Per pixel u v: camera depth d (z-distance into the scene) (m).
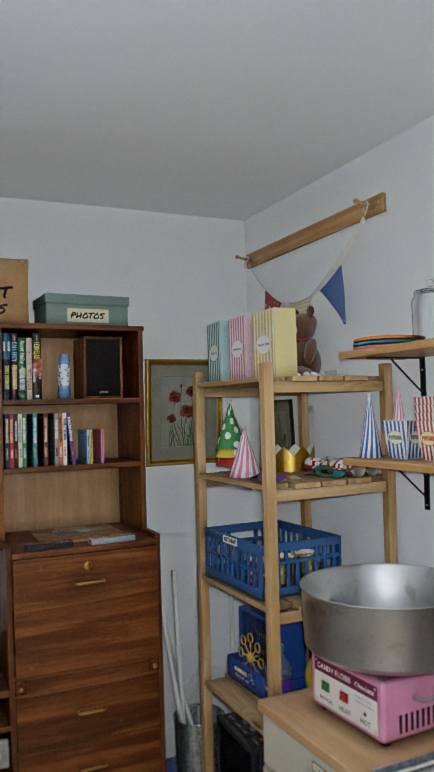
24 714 2.203
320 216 2.600
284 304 2.850
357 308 2.395
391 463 1.851
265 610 1.989
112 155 2.306
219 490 3.052
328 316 2.558
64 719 2.257
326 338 2.571
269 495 1.972
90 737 2.292
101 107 1.933
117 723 2.333
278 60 1.694
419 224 2.102
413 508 2.136
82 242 2.841
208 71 1.742
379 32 1.569
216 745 2.477
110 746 2.318
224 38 1.584
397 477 2.206
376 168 2.289
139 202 2.843
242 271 3.156
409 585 1.991
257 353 2.148
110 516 2.803
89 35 1.552
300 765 1.715
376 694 1.607
